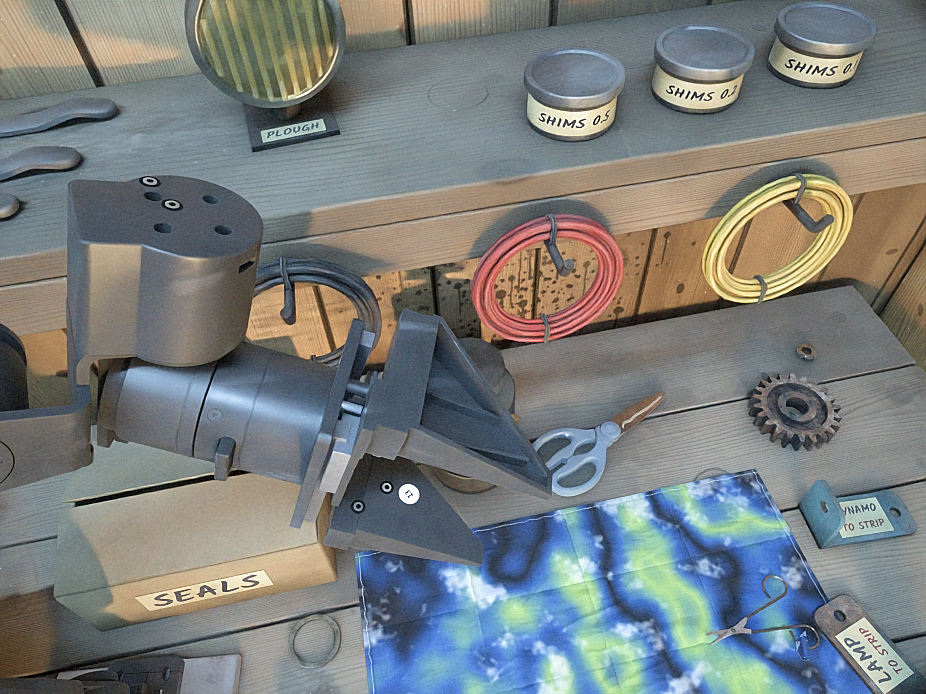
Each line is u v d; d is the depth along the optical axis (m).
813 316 0.992
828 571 0.752
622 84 0.506
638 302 0.999
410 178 0.502
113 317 0.268
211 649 0.721
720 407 0.896
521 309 0.953
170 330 0.276
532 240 0.510
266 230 0.488
